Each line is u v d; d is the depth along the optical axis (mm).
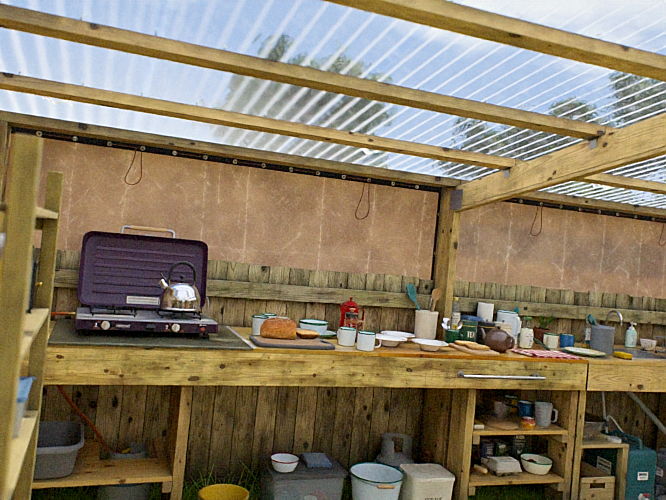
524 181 3108
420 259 3834
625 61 1953
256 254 3471
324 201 3605
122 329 2703
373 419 3717
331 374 2899
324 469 3196
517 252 4082
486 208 3986
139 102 2571
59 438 2859
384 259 3749
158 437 3286
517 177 3163
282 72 2170
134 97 2566
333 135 2870
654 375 3594
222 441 3405
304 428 3567
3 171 2880
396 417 3771
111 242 3122
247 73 2173
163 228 3203
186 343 2717
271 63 2159
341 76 2250
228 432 3415
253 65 2134
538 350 3580
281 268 3489
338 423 3639
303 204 3562
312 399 3579
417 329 3619
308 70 2206
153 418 3273
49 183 1979
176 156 3302
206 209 3367
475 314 3943
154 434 3278
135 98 2567
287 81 2226
